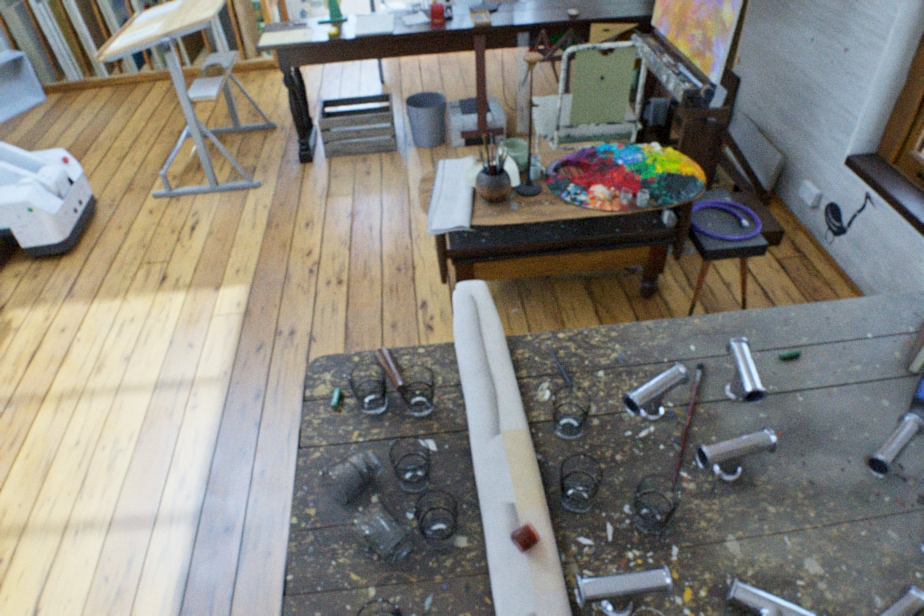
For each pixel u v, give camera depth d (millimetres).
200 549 1900
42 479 2109
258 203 3394
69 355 2570
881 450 1085
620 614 979
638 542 1075
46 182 2977
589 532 1094
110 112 4458
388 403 1335
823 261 2804
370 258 2972
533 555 1030
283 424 2254
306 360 2490
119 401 2367
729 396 1301
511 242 2464
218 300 2794
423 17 3376
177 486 2073
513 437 1208
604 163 2401
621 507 1127
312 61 3314
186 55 4759
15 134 4285
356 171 3601
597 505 1132
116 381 2448
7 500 2049
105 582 1825
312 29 3348
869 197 2499
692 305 2523
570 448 1228
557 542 1083
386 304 2720
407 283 2820
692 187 2260
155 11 3394
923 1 2182
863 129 2531
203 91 3248
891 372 1328
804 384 1317
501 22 3296
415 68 4751
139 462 2152
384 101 3837
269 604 1764
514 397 1285
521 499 1108
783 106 3043
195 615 1746
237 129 4061
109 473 2121
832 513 1091
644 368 1375
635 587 932
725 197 2578
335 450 1250
